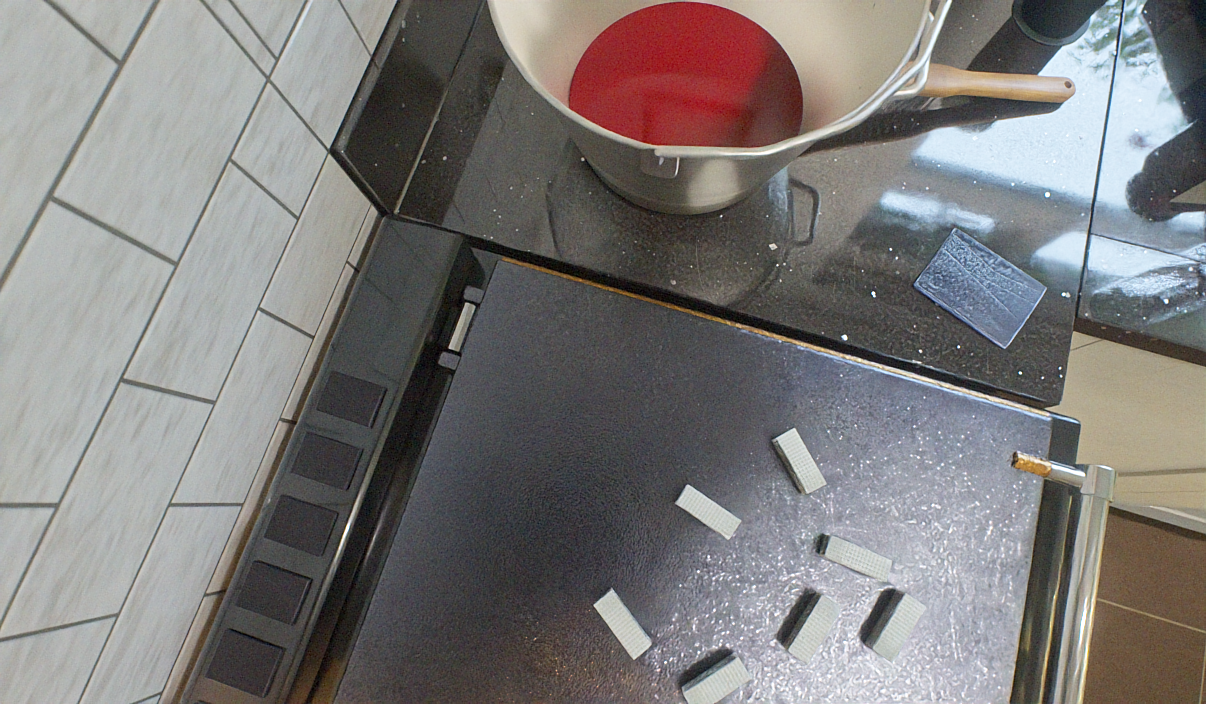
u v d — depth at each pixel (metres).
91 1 0.258
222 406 0.408
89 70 0.265
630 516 0.444
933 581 0.428
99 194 0.285
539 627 0.429
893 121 0.547
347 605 0.469
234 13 0.329
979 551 0.432
